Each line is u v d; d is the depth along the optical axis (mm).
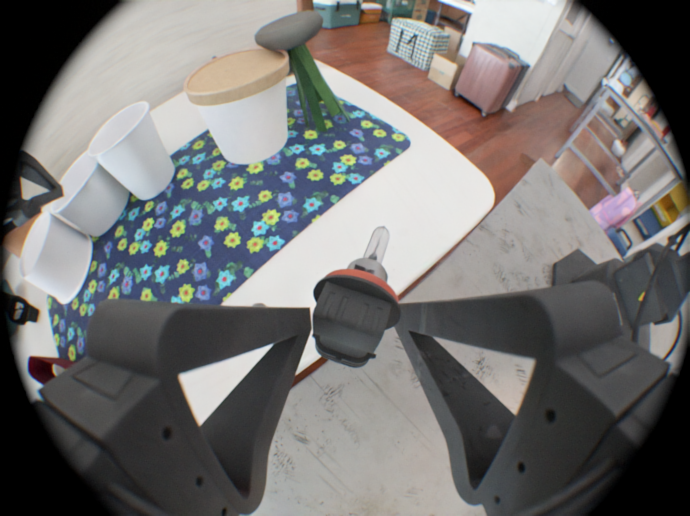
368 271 83
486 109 1467
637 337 100
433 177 250
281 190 227
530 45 1070
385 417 217
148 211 211
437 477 190
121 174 164
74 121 196
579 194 1363
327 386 226
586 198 1363
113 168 153
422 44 1567
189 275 189
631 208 863
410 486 186
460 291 273
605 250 326
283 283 196
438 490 183
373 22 2431
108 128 152
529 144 1498
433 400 60
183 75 311
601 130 2188
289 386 70
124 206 209
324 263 205
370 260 90
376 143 261
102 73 181
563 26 819
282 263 202
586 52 1792
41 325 142
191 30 243
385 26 2393
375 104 298
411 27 1512
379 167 246
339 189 232
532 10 811
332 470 191
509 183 1277
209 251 199
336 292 77
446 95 1614
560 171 1430
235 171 235
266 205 220
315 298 90
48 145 172
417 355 73
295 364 77
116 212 198
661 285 127
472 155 1333
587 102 2457
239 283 191
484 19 1181
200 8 215
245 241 205
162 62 258
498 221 317
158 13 172
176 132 264
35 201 72
